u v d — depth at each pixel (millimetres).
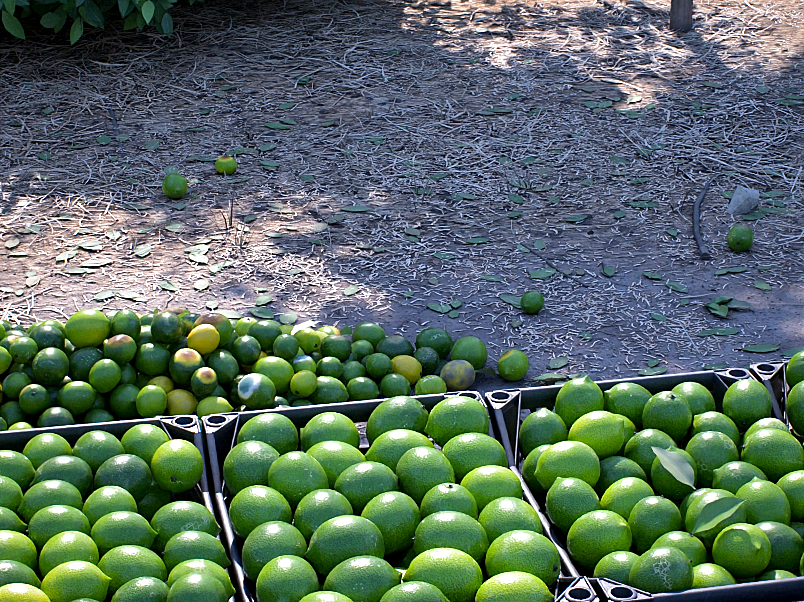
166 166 5179
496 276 4479
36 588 2066
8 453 2354
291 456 2321
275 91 5807
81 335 3718
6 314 4261
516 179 5084
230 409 3653
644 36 6373
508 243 4670
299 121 5537
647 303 4332
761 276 4485
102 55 6124
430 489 2295
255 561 2178
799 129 5469
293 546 2186
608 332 4184
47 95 5765
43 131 5444
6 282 4441
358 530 2182
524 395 2559
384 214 4853
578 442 2381
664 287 4421
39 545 2208
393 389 3844
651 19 6541
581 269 4507
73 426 2457
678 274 4495
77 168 5160
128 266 4531
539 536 2176
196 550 2175
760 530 2183
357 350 4012
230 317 4248
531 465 2426
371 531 2190
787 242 4658
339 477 2322
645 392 2547
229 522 2326
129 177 5096
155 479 2364
